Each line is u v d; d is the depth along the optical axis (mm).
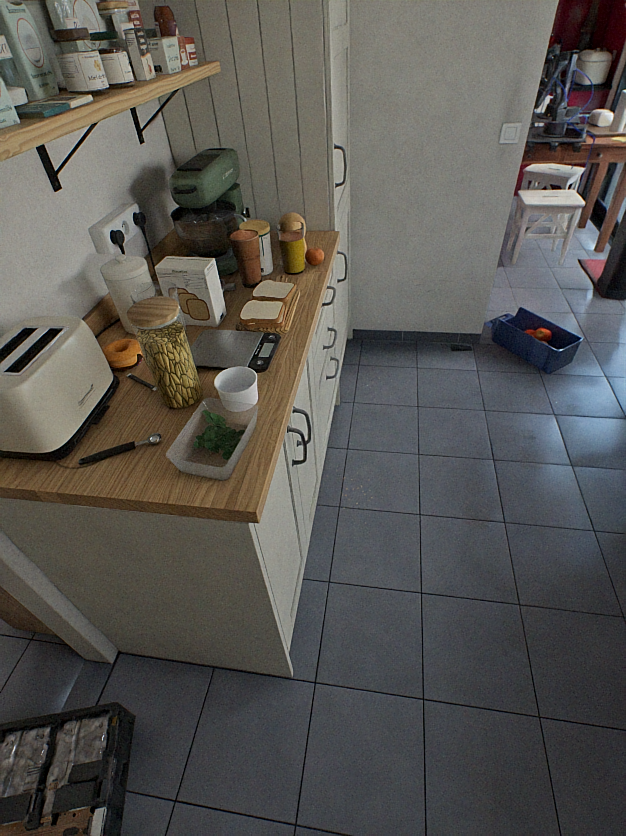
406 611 1544
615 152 3046
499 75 1824
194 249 1433
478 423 2194
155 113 1374
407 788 1200
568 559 1652
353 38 1813
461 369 2514
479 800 1174
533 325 2629
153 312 867
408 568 1659
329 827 1151
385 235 2334
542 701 1329
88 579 1110
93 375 964
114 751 1187
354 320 2710
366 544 1741
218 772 1246
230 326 1253
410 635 1485
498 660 1416
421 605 1558
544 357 2416
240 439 904
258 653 1300
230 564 938
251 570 943
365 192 2205
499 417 2217
